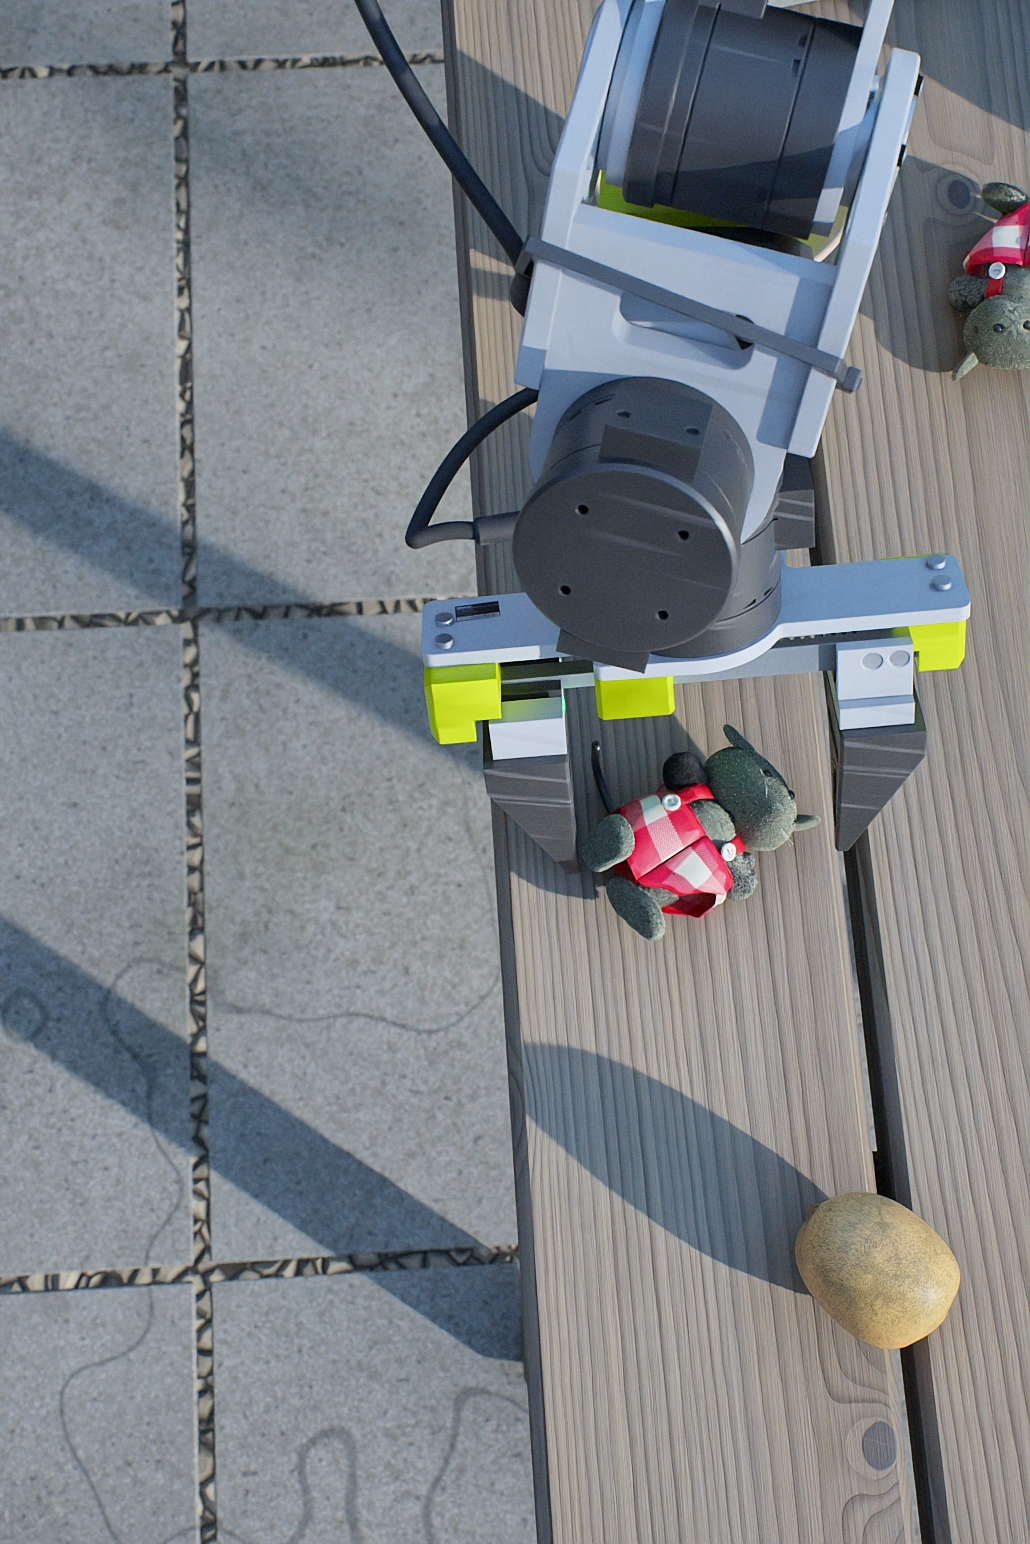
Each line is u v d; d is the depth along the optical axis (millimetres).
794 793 712
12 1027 1475
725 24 546
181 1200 1443
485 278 802
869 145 549
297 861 1517
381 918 1506
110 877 1510
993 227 786
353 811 1529
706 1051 716
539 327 563
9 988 1484
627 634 567
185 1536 1378
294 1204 1445
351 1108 1465
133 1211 1440
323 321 1647
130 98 1702
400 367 1637
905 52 555
